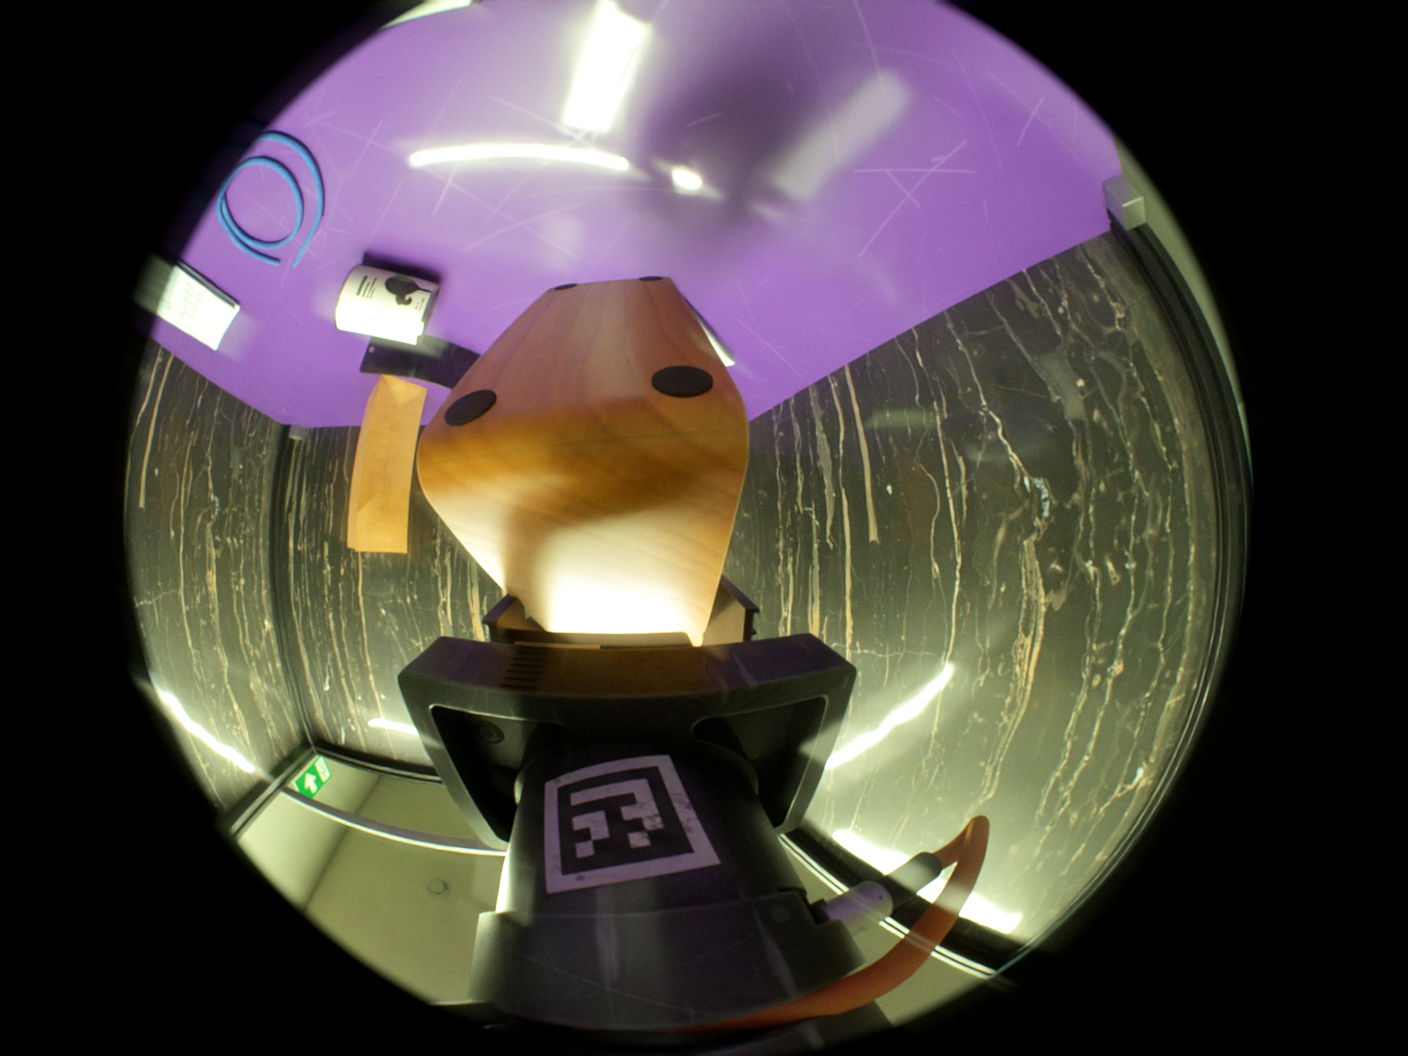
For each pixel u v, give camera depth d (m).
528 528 0.062
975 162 0.076
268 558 0.323
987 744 0.187
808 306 0.333
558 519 0.061
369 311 0.171
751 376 0.527
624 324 0.082
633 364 0.063
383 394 0.374
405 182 0.096
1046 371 0.169
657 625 0.117
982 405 0.255
